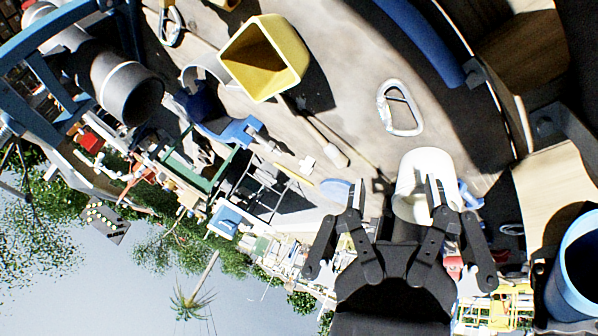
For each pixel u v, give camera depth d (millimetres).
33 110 162
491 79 130
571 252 106
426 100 222
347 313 84
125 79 233
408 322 62
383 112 256
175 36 275
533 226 138
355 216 145
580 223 75
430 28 135
